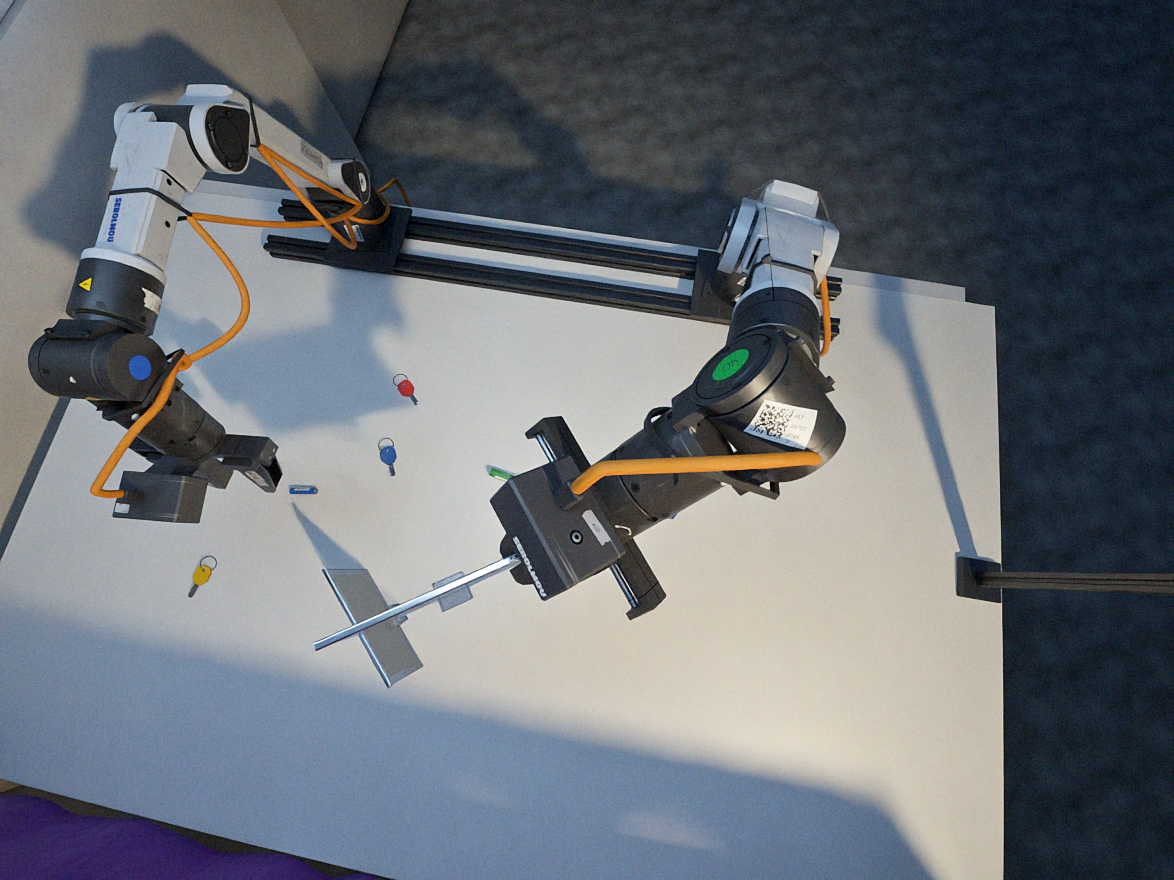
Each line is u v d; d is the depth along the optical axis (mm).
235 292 888
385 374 843
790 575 749
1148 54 1914
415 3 2045
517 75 1936
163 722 715
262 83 1258
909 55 1928
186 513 474
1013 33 1949
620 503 305
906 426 803
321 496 793
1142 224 1722
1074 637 1394
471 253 898
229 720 714
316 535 778
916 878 650
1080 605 1415
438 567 762
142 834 658
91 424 831
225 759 701
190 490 477
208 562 771
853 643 724
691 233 1743
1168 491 1490
